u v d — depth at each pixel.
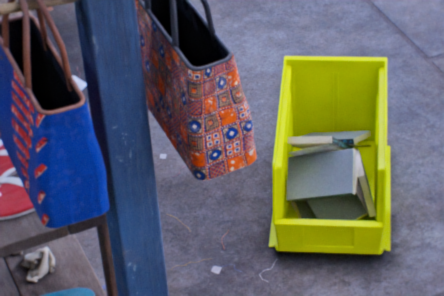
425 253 2.860
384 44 3.515
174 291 2.810
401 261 2.844
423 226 2.930
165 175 3.125
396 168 3.097
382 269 2.828
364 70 3.042
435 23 3.581
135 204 1.904
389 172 3.081
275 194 2.780
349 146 2.962
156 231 1.955
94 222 2.099
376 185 2.891
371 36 3.549
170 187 3.088
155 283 2.021
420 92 3.333
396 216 2.962
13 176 2.184
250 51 3.525
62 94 1.819
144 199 1.906
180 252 2.907
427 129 3.210
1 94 1.802
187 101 1.732
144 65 1.874
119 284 2.054
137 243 1.953
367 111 3.120
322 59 3.037
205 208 3.021
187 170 3.135
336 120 3.145
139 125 1.818
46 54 1.822
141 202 1.907
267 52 3.516
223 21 3.651
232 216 2.993
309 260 2.863
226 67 1.703
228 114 1.749
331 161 2.865
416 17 3.611
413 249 2.872
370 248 2.808
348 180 2.826
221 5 3.718
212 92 1.718
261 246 2.908
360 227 2.771
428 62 3.440
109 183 1.878
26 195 2.126
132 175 1.868
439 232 2.911
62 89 1.799
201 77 1.695
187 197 3.056
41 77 1.894
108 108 1.777
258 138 3.219
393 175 3.077
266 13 3.671
